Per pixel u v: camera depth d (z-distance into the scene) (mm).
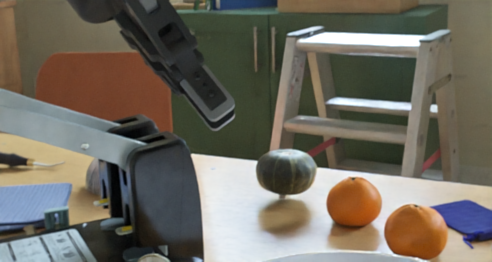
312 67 2157
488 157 2782
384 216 776
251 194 861
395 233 655
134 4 455
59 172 975
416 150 1790
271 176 801
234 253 696
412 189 858
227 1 2701
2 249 643
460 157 2832
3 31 2877
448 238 713
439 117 2042
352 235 729
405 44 1851
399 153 2488
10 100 626
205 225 769
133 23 499
